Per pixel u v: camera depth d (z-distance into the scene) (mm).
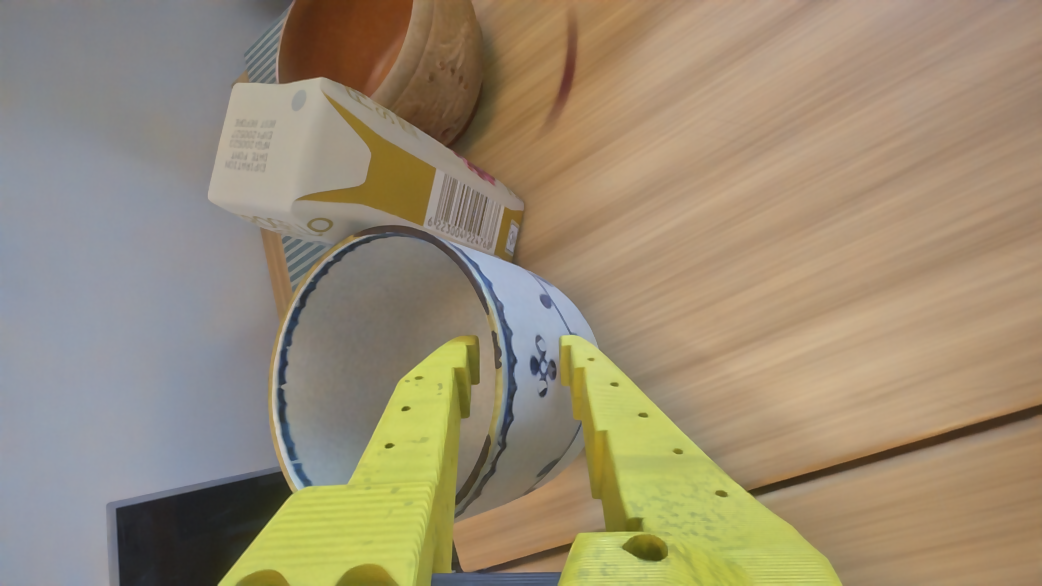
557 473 148
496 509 196
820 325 151
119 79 715
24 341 491
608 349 182
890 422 140
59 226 563
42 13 662
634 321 179
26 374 481
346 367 160
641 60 190
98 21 729
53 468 466
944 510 133
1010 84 137
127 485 508
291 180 119
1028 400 128
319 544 53
